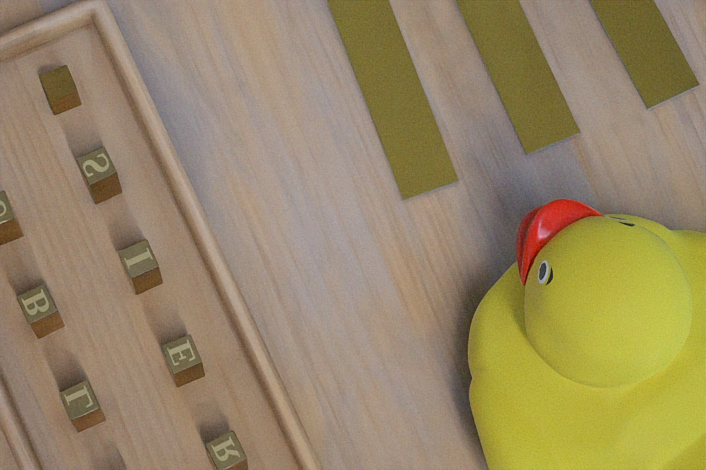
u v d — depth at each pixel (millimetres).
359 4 569
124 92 558
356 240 554
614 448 505
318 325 548
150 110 549
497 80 565
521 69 566
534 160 561
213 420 537
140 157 554
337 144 561
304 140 561
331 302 550
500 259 554
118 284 545
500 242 555
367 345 547
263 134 561
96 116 557
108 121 556
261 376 533
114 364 540
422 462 540
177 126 561
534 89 565
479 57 568
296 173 558
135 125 556
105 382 539
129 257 528
